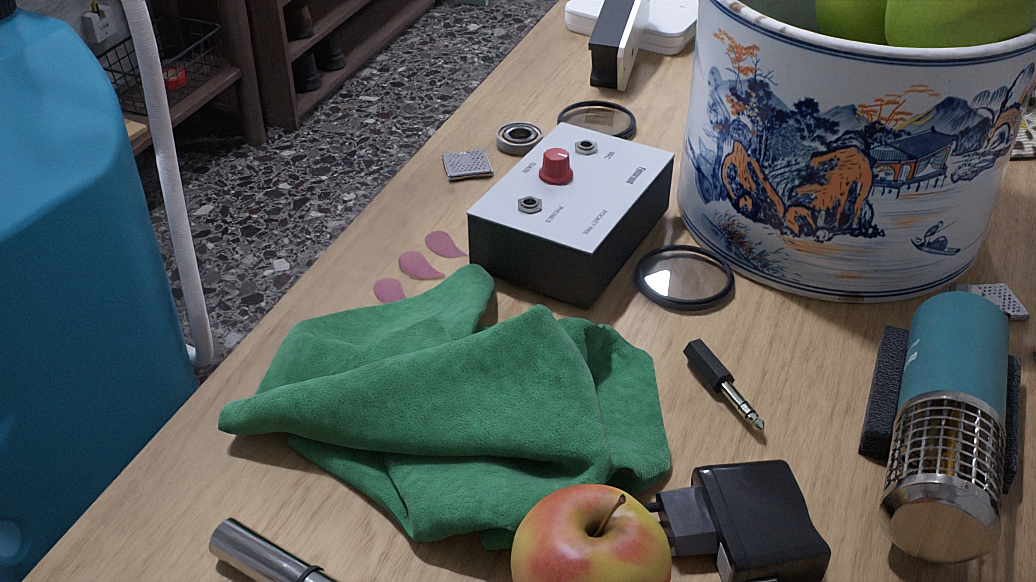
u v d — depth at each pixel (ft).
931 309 1.574
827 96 1.567
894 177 1.626
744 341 1.718
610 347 1.664
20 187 3.908
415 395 1.457
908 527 1.311
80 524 1.422
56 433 4.358
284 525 1.422
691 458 1.516
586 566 1.157
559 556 1.169
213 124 7.925
